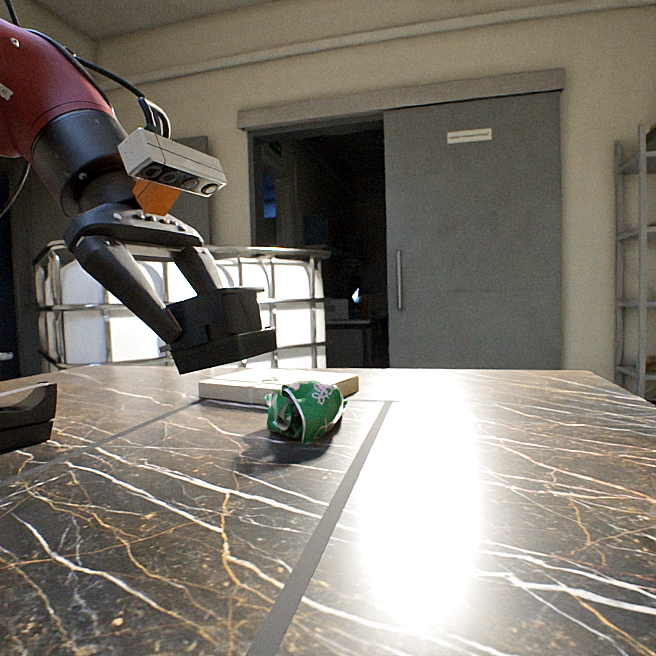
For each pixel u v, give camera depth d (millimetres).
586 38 2586
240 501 380
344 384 784
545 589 250
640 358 2311
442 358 2859
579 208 2666
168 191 359
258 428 603
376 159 6695
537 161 2639
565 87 2552
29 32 369
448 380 909
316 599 250
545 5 2592
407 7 2827
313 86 3015
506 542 302
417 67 2840
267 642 218
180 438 566
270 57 3035
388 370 1060
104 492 403
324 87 2997
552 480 401
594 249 2662
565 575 262
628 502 350
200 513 360
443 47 2791
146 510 366
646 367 2503
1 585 264
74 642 218
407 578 267
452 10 2761
